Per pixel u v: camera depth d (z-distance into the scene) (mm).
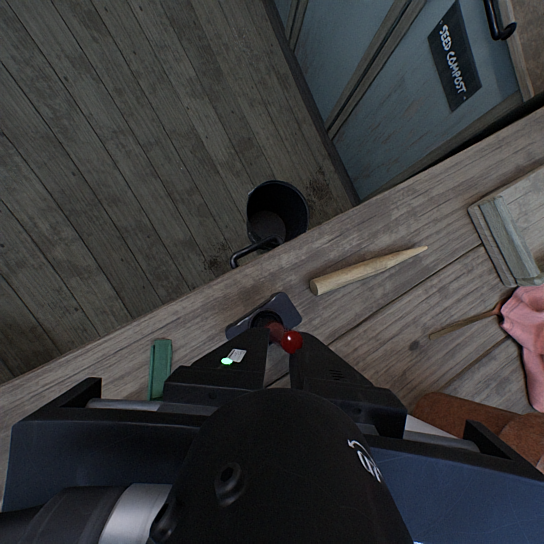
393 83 822
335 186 1284
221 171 1121
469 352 299
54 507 57
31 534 54
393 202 282
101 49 1023
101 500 58
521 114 875
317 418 57
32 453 69
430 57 718
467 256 307
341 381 93
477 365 301
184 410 77
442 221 300
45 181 942
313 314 247
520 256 289
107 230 982
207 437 57
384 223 277
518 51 584
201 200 1089
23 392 182
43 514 56
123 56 1048
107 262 975
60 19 996
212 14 1152
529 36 588
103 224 980
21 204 920
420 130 813
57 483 71
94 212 974
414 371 276
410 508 72
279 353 234
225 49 1160
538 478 71
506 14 581
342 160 1166
